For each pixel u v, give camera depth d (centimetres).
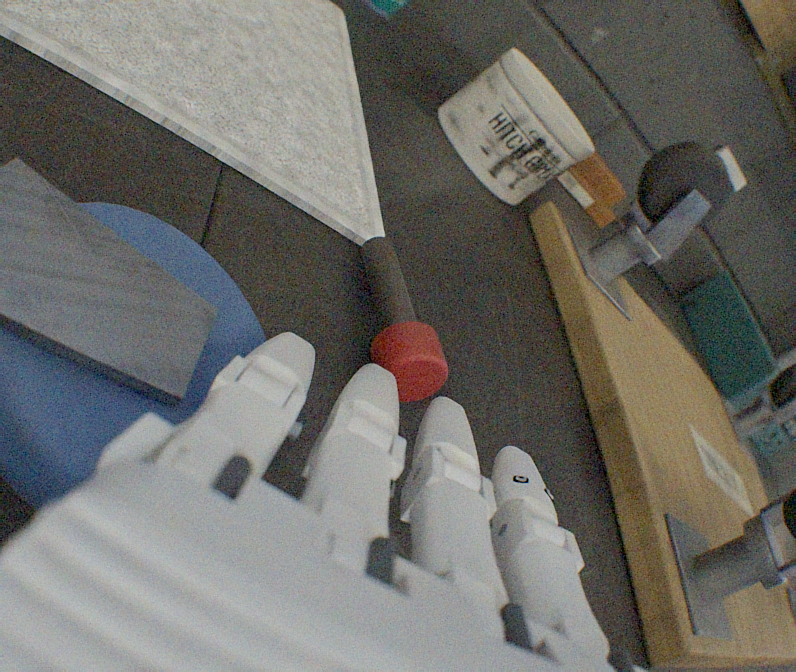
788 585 54.5
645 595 28.4
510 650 6.0
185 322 11.4
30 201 9.5
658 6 61.8
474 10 62.6
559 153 41.8
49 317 9.0
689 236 90.6
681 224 41.2
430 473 11.3
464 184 40.5
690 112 73.4
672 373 50.5
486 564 8.9
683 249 92.7
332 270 23.3
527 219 48.0
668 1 61.2
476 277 33.6
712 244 92.6
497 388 28.8
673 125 75.1
